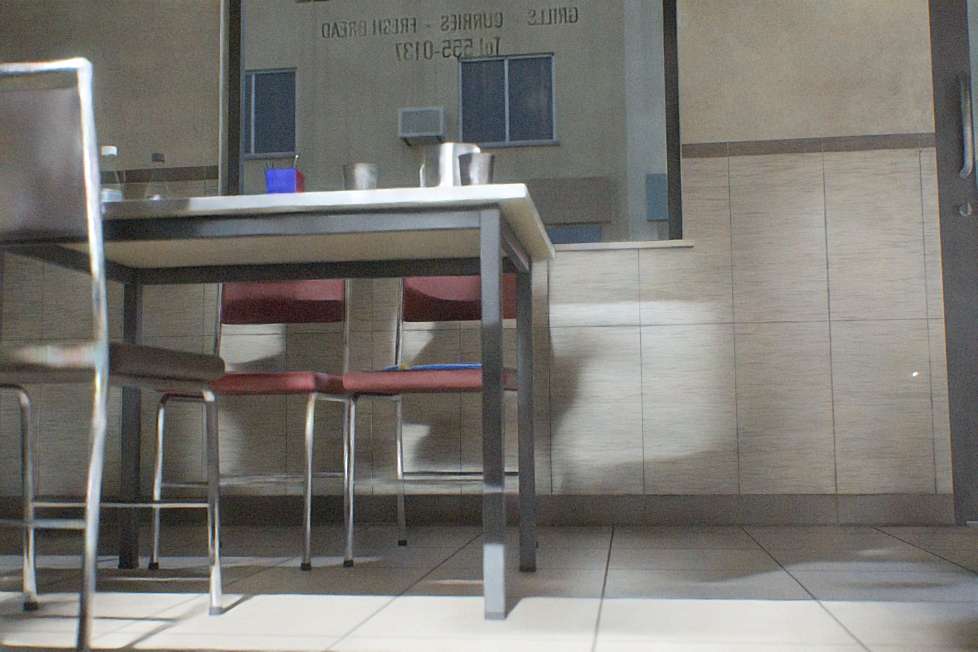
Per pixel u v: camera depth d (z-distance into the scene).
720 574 2.324
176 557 2.736
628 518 3.412
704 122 3.489
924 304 3.344
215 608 1.889
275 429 3.598
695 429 3.407
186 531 3.407
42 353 1.588
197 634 1.724
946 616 1.804
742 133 3.469
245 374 2.530
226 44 3.808
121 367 1.578
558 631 1.714
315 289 2.947
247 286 2.970
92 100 1.536
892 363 3.342
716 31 3.510
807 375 3.374
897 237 3.373
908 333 3.343
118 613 1.926
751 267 3.428
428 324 3.557
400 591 2.140
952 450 3.323
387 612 1.904
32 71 1.543
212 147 3.718
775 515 3.350
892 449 3.320
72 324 3.732
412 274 2.500
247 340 3.639
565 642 1.628
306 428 2.515
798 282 3.403
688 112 3.499
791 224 3.422
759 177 3.449
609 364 3.463
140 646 1.635
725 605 1.935
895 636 1.644
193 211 1.922
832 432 3.349
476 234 2.191
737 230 3.444
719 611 1.876
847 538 2.990
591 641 1.633
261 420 3.607
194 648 1.616
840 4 3.462
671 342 3.442
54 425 3.708
